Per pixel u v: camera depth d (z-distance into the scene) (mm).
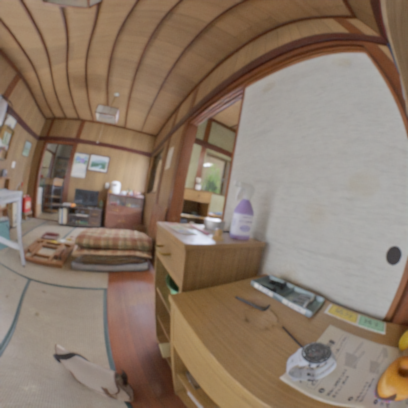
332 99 414
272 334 240
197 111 1362
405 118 182
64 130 1842
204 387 196
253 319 286
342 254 395
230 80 904
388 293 249
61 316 458
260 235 669
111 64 885
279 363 167
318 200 478
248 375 145
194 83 1509
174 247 454
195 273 414
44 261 786
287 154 588
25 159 978
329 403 51
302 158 533
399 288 221
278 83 626
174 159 1699
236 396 131
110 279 1155
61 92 845
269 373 148
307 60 466
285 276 547
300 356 137
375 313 264
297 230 533
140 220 3094
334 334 222
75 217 2193
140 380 371
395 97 181
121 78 1229
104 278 1131
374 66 185
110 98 1634
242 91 916
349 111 369
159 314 664
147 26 464
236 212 558
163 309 678
